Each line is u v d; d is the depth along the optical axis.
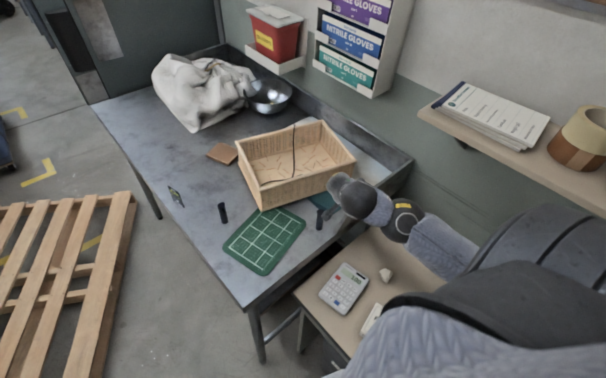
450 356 0.122
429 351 0.130
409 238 0.584
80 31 1.350
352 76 1.033
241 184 1.140
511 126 0.691
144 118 1.384
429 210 1.190
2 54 3.470
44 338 1.440
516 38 0.728
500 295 0.154
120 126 1.340
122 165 2.378
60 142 2.527
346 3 0.917
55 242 1.778
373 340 0.164
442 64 0.888
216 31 1.742
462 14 0.789
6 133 2.577
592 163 0.618
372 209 0.602
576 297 0.143
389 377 0.129
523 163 0.646
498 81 0.800
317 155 1.248
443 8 0.816
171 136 1.308
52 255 1.731
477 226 1.060
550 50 0.692
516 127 0.689
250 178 1.074
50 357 1.495
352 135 1.294
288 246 0.969
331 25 0.998
